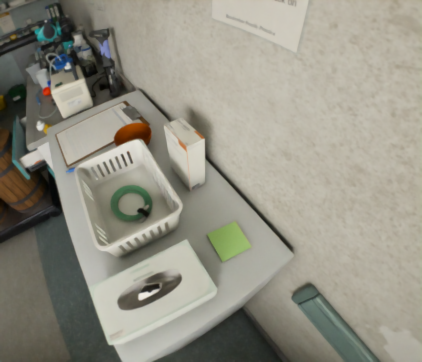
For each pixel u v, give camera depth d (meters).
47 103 1.107
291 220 0.473
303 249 0.479
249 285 0.451
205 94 0.531
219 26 0.367
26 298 1.253
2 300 1.219
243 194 0.611
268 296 0.810
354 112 0.245
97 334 1.163
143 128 0.707
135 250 0.499
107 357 1.084
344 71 0.229
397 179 0.230
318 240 0.420
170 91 0.700
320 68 0.255
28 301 1.242
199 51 0.460
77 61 1.482
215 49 0.412
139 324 0.339
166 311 0.354
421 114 0.174
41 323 1.163
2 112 2.778
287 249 0.499
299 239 0.477
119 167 0.655
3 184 1.223
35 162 0.987
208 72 0.474
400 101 0.189
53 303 1.255
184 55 0.520
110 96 1.101
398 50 0.165
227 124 0.515
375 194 0.267
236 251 0.494
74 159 0.675
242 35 0.336
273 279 0.697
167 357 1.107
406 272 0.259
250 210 0.565
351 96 0.238
